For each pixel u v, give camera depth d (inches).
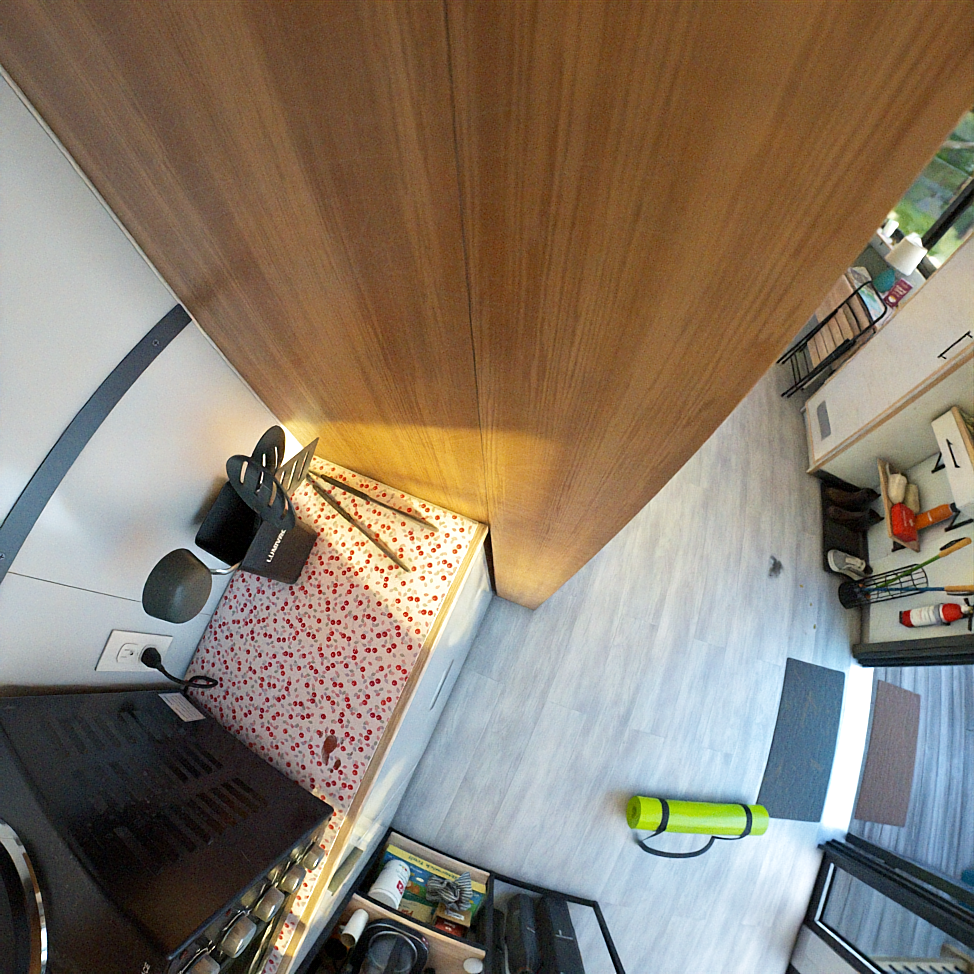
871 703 43.10
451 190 4.95
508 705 48.23
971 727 36.39
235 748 14.29
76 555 9.84
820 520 59.80
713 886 32.99
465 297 7.23
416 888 31.63
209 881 6.24
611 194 4.16
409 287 7.48
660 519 60.68
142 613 13.86
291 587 20.26
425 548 21.41
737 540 58.58
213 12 2.28
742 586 54.85
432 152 4.35
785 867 32.55
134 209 6.69
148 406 11.81
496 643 52.32
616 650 51.39
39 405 7.19
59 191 5.11
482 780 43.24
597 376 7.90
